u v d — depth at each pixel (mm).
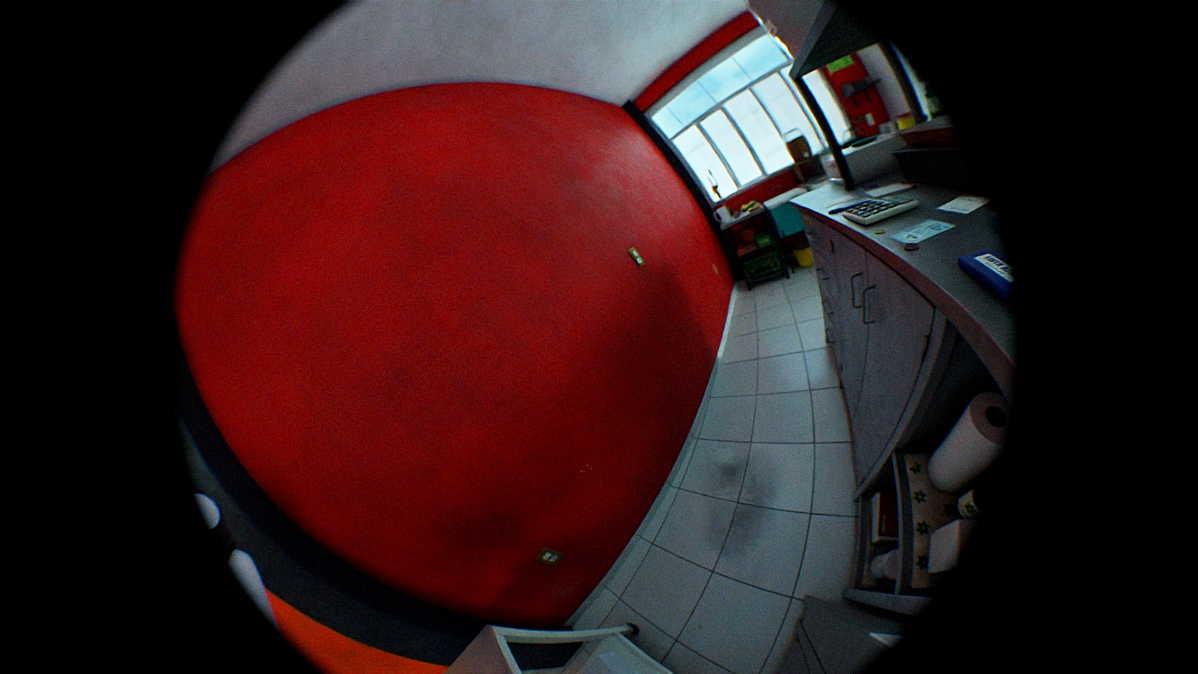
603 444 771
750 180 1536
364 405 346
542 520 576
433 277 498
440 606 278
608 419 800
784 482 594
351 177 300
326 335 294
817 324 1007
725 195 1834
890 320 185
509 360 614
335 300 313
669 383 1061
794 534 402
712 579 462
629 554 759
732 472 820
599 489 729
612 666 197
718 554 540
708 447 1038
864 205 192
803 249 1366
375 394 370
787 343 1130
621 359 880
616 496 770
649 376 972
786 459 663
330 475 238
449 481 445
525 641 205
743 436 931
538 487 596
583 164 934
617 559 715
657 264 1155
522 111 731
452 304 529
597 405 780
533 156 747
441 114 472
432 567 327
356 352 349
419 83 361
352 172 298
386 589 200
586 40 537
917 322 104
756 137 1176
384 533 284
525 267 680
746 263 1851
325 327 293
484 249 599
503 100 662
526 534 532
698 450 1068
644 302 1024
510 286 642
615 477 781
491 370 577
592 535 672
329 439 262
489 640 161
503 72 583
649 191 1299
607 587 643
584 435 728
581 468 700
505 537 491
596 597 606
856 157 220
